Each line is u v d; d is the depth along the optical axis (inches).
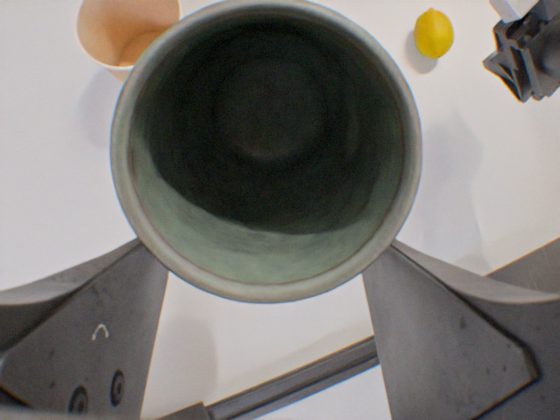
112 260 3.80
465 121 22.95
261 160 8.77
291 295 4.41
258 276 4.78
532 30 14.16
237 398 20.16
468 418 2.77
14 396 2.13
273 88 8.41
